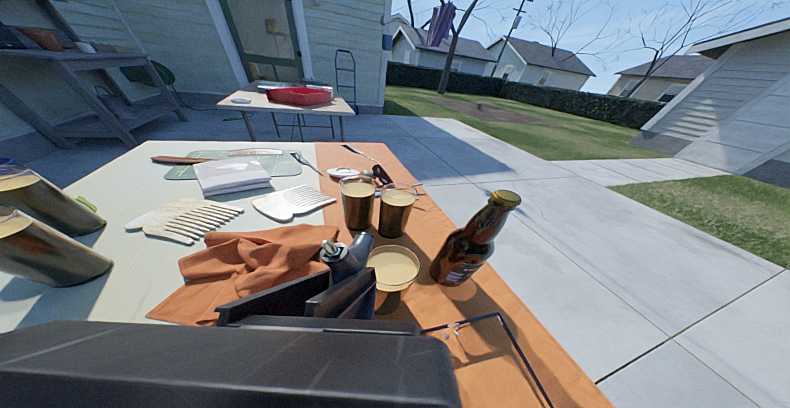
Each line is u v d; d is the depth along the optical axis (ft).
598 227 5.786
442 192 6.369
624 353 3.012
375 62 12.290
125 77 8.220
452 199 6.089
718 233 6.257
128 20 8.615
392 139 10.256
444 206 5.719
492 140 12.536
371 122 12.597
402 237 1.399
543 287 3.824
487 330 0.952
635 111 25.367
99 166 5.304
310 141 8.640
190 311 0.866
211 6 8.946
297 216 1.451
